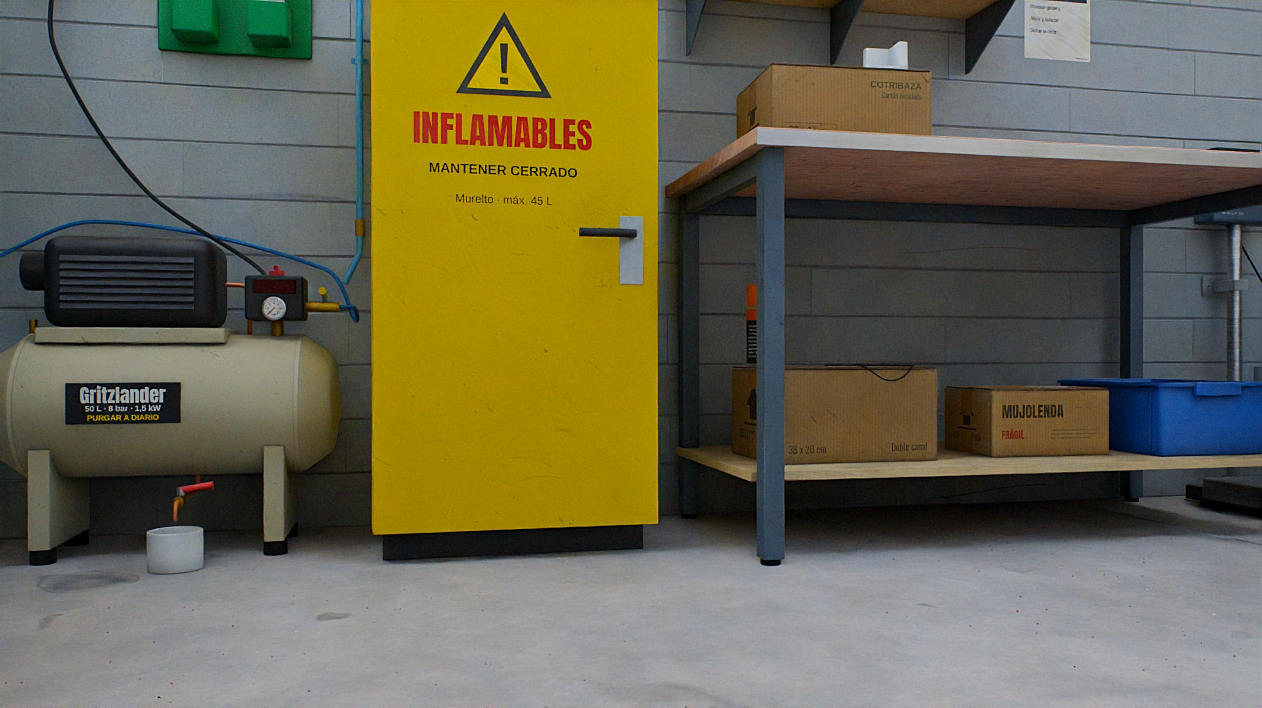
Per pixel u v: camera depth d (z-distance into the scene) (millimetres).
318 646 1431
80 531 2176
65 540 2080
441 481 1992
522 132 2024
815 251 2696
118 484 2321
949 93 2781
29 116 2277
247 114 2379
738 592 1755
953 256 2787
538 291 2032
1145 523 2470
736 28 2645
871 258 2732
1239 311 2900
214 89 2363
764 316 1966
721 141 2638
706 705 1188
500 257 2015
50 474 1993
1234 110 2987
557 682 1272
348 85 2429
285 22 2297
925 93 2165
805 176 2289
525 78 2024
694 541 2238
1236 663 1347
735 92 2644
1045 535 2307
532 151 2028
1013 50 2825
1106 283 2894
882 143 1975
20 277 2059
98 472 2068
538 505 2034
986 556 2067
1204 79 2963
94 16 2305
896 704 1190
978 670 1318
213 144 2363
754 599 1704
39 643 1448
